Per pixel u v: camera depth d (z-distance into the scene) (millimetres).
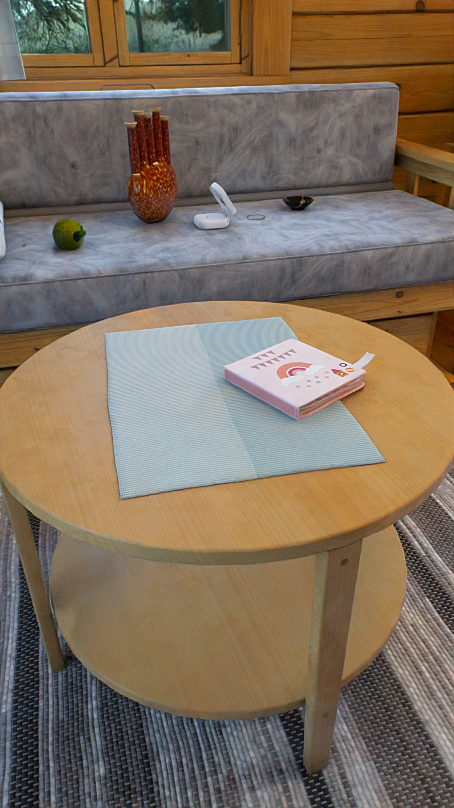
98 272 1456
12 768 915
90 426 820
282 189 2078
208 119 1917
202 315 1140
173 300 1525
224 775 901
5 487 818
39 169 1848
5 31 1846
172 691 848
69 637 925
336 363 909
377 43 2235
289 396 829
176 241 1638
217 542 630
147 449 770
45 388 909
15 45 1883
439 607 1155
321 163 2072
